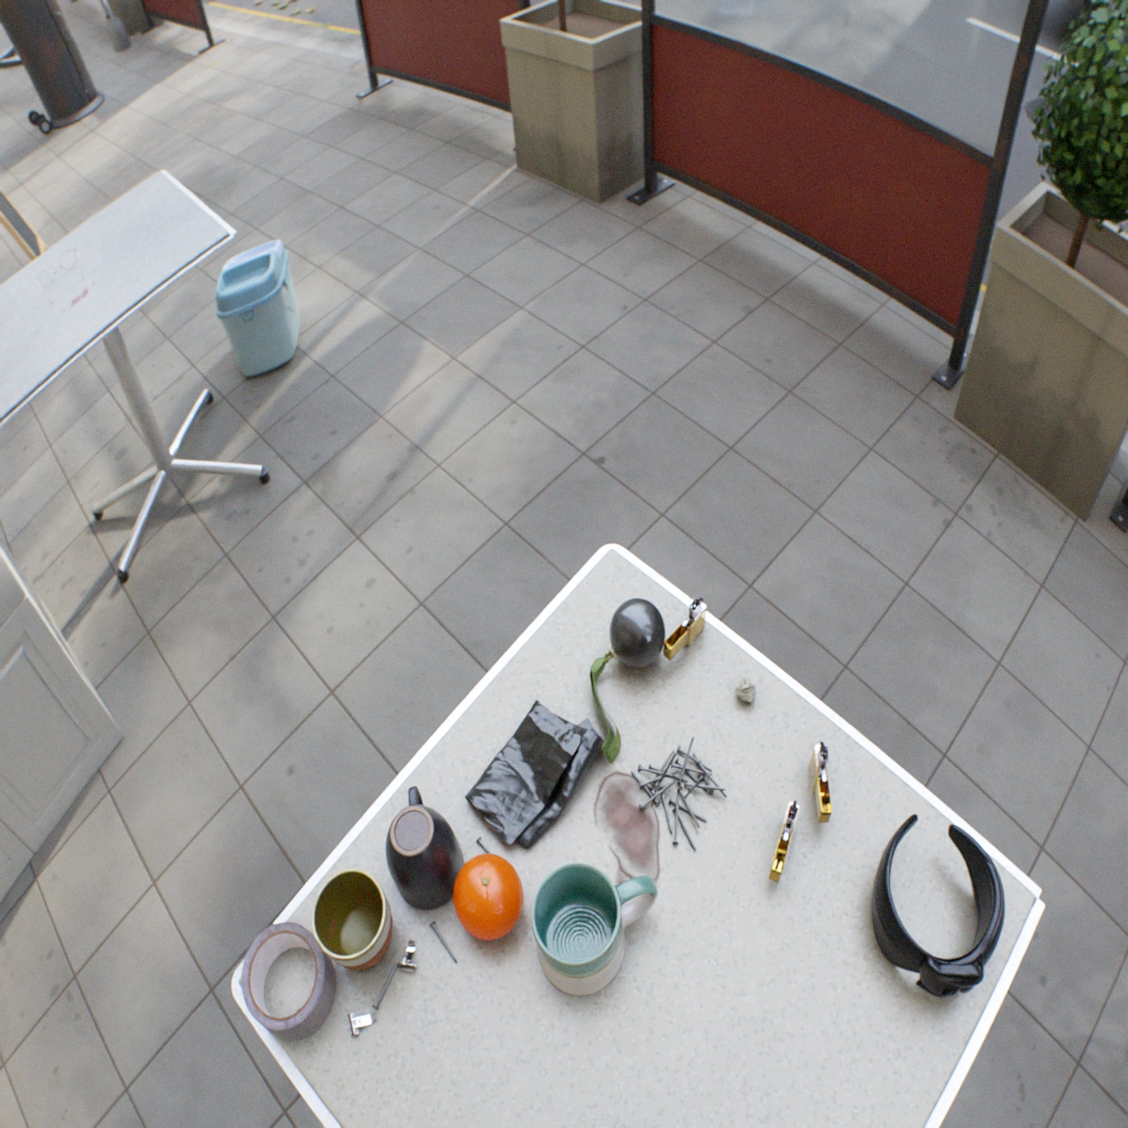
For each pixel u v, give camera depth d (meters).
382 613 2.062
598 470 2.235
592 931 0.907
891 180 2.135
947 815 0.959
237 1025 1.617
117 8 4.983
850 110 2.076
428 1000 0.888
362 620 2.057
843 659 1.931
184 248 1.685
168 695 1.998
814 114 2.180
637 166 2.912
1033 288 1.805
